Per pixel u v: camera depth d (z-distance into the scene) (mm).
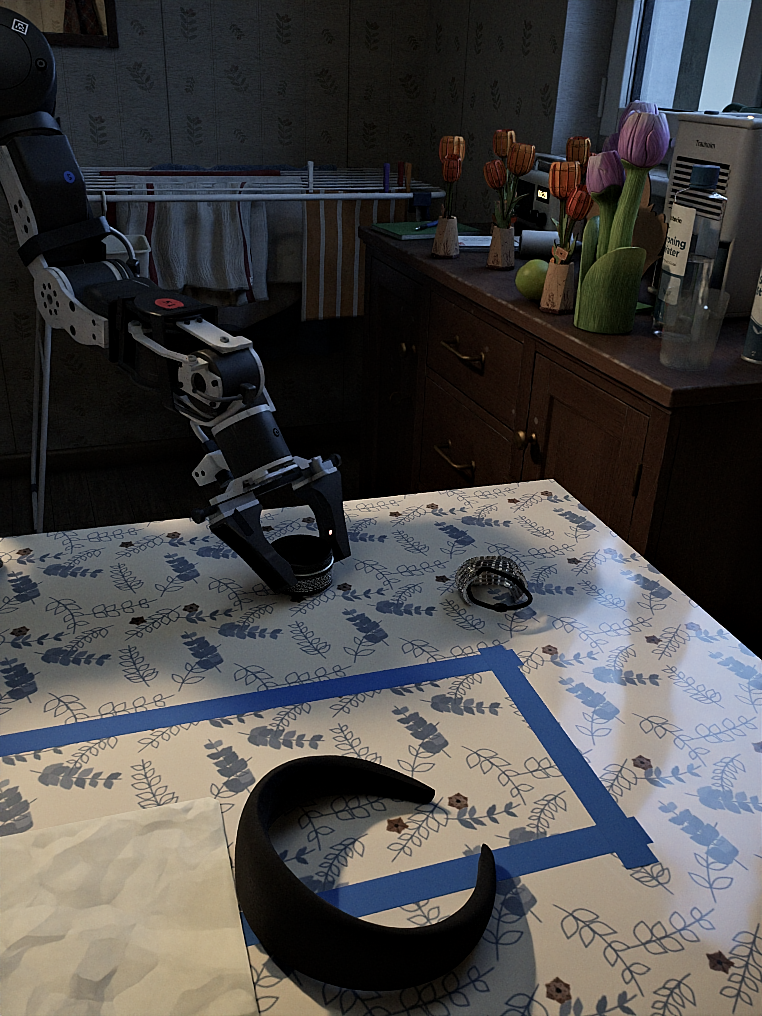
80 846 554
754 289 1436
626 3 2010
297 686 701
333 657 737
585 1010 473
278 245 2476
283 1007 468
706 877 553
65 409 2831
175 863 545
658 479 1211
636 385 1203
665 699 705
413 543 915
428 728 663
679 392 1142
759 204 1373
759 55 1678
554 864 556
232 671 715
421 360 1917
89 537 902
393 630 775
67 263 963
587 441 1366
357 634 767
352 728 660
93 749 632
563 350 1362
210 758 627
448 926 476
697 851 570
